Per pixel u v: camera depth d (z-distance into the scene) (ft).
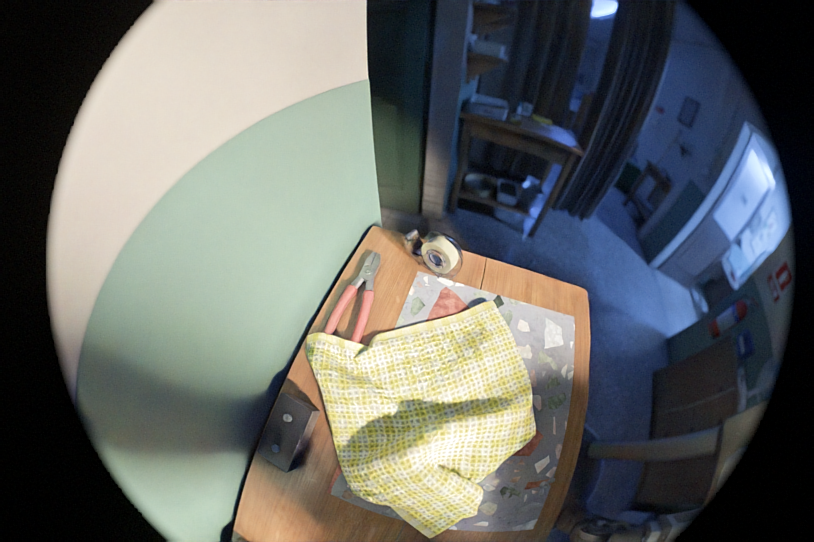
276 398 0.774
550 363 0.868
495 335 0.903
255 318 0.618
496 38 3.311
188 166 0.260
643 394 2.608
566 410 0.719
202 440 0.299
